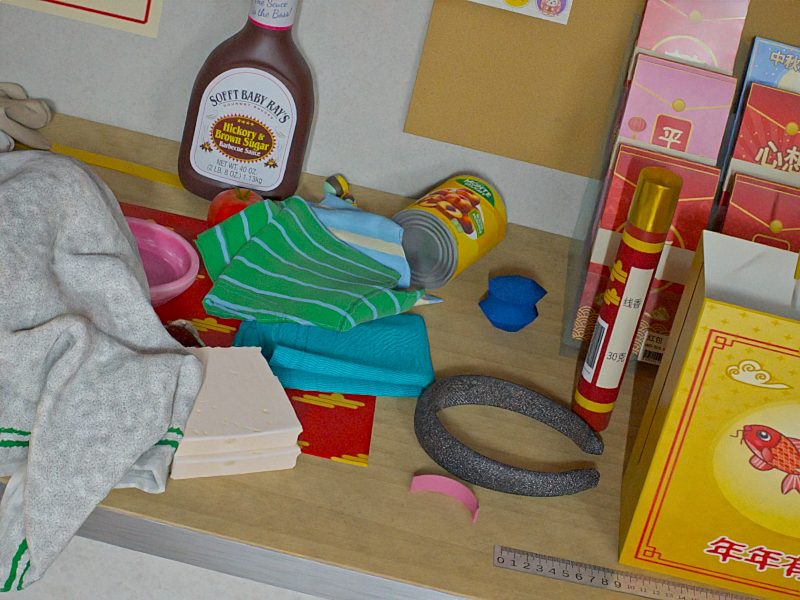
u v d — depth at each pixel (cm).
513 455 169.4
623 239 167.6
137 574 156.1
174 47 201.3
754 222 182.1
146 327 160.5
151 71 202.7
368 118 202.4
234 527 153.2
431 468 165.3
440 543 156.8
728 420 152.3
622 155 181.5
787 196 181.5
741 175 181.7
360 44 198.9
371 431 167.9
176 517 152.7
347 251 188.1
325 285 180.3
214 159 192.6
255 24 187.9
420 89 198.7
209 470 157.6
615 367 171.9
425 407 167.2
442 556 155.5
